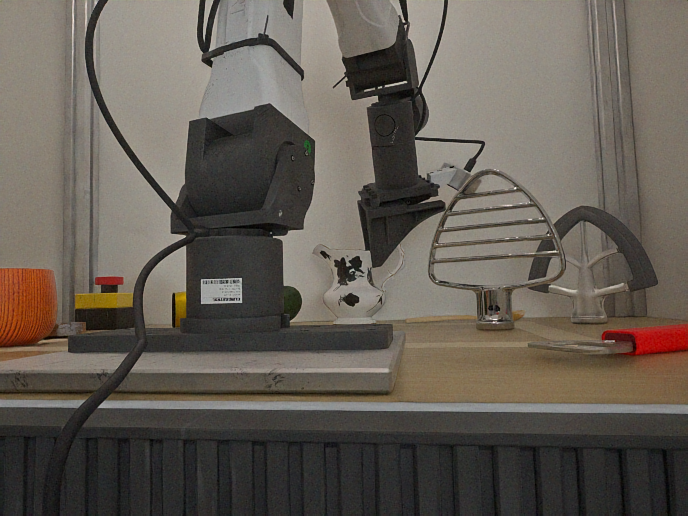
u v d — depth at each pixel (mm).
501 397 196
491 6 797
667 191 625
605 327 528
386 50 571
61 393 231
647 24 660
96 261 871
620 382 220
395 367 235
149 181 307
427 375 253
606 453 155
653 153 658
